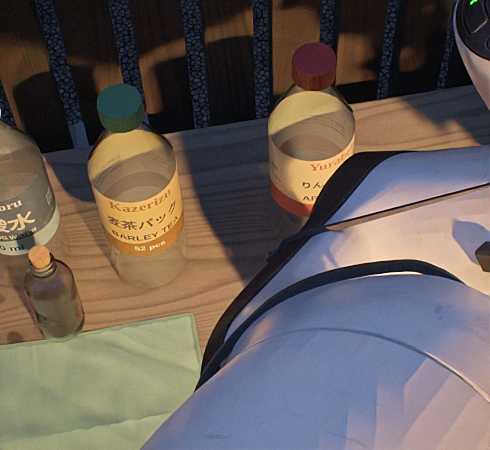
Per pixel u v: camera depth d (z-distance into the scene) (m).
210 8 0.928
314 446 0.227
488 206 0.481
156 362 0.865
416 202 0.479
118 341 0.876
